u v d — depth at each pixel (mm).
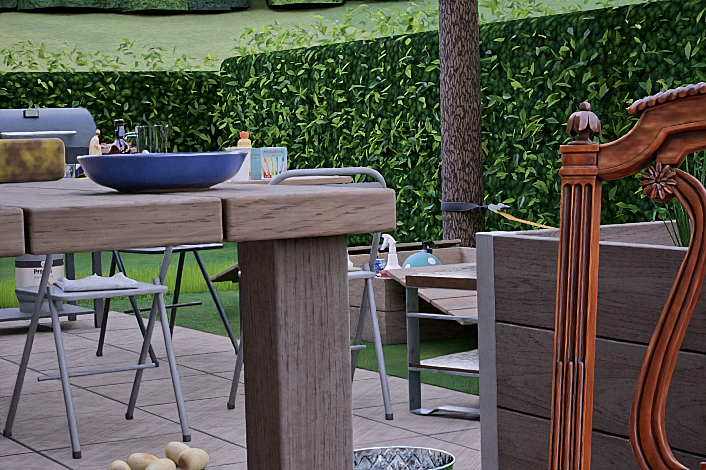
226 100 13433
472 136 8967
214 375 5856
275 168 5473
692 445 2182
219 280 8044
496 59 9927
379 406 5082
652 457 1482
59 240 898
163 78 13556
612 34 8923
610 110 8977
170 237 932
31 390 5622
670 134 1532
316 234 983
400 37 10910
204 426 4826
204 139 13685
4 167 1410
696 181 1513
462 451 4333
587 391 1513
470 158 8970
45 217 893
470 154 8969
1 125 7152
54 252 897
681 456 2203
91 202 930
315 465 1023
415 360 4940
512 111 9809
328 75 11843
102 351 6452
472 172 8977
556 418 1513
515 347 2538
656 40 8600
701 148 1527
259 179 5436
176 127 13606
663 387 1489
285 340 1008
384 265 7399
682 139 1528
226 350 6511
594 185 1542
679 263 2184
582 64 9072
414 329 4933
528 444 2522
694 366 2169
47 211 894
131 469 4131
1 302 8449
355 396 5288
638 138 1536
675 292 1504
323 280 1020
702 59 8292
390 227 1010
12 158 1415
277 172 5481
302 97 12159
